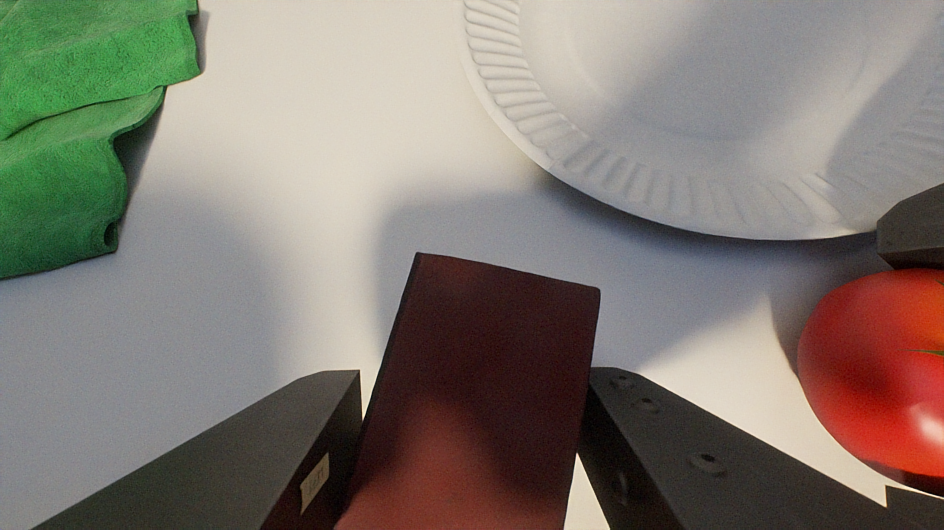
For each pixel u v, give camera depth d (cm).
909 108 16.2
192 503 6.5
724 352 14.4
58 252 17.3
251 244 17.6
